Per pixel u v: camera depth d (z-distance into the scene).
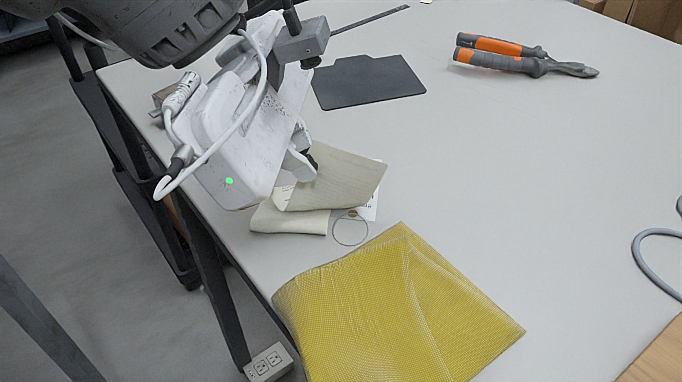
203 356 1.336
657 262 0.432
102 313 1.437
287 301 0.374
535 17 0.770
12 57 2.517
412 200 0.491
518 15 0.776
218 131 0.312
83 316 1.431
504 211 0.478
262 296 0.420
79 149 1.978
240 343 1.194
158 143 0.563
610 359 0.369
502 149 0.544
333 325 0.364
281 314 0.381
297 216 0.462
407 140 0.559
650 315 0.395
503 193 0.496
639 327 0.387
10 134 2.057
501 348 0.371
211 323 1.407
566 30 0.738
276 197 0.478
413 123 0.581
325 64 0.680
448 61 0.680
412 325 0.384
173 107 0.304
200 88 0.334
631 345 0.377
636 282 0.417
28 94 2.270
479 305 0.397
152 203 1.214
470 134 0.564
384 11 0.794
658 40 0.711
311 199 0.455
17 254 1.600
